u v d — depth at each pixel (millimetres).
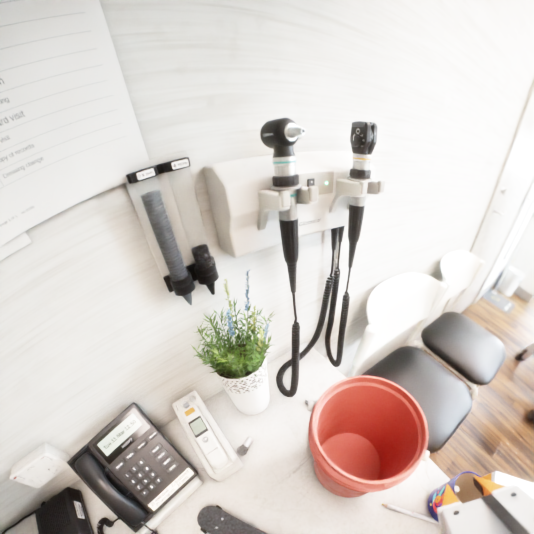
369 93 261
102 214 216
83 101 119
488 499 176
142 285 317
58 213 181
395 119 321
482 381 909
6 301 193
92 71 104
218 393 604
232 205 255
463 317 1118
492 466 1096
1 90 73
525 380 1420
